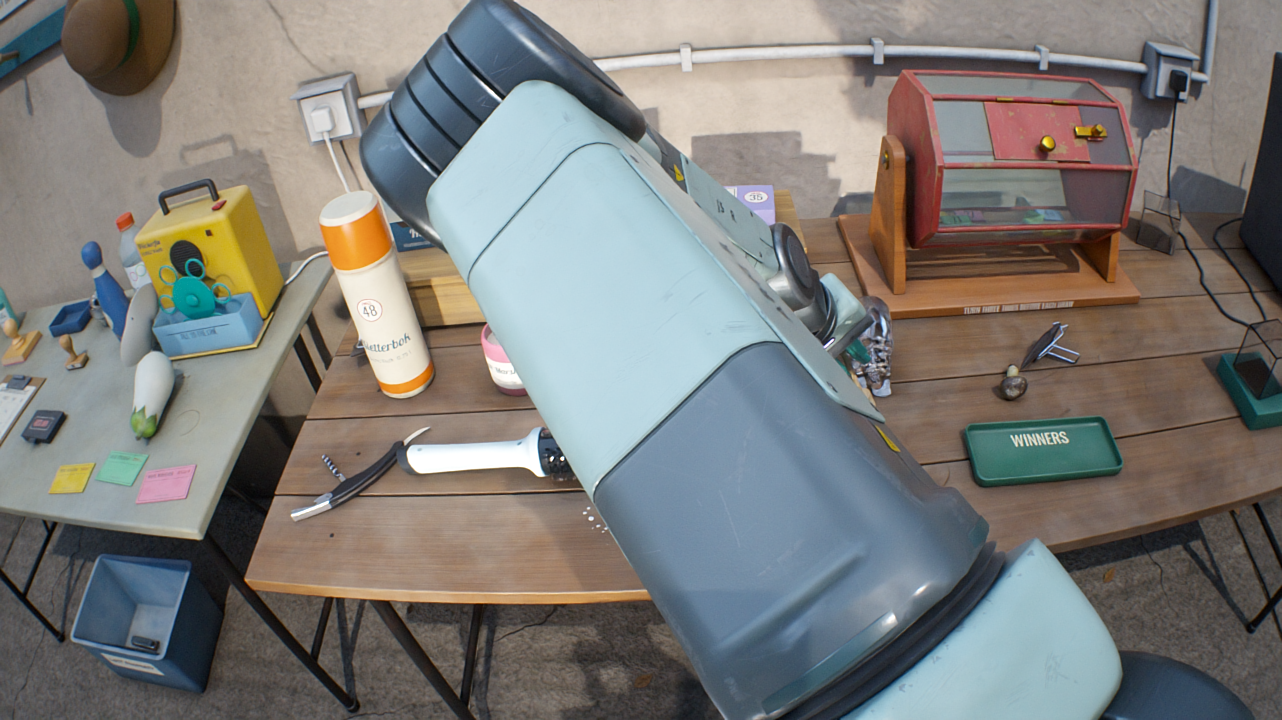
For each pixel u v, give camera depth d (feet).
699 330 0.678
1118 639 4.220
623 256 0.738
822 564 0.572
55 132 3.737
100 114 3.716
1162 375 2.877
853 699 0.519
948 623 0.523
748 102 3.935
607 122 0.923
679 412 0.671
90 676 4.405
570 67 0.887
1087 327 3.192
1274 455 2.382
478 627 4.256
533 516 2.691
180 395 3.432
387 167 0.933
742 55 3.680
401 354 3.112
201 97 3.753
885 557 0.541
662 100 3.932
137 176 4.052
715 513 0.632
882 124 3.994
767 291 0.818
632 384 0.703
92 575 4.536
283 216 4.329
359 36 3.622
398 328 3.045
